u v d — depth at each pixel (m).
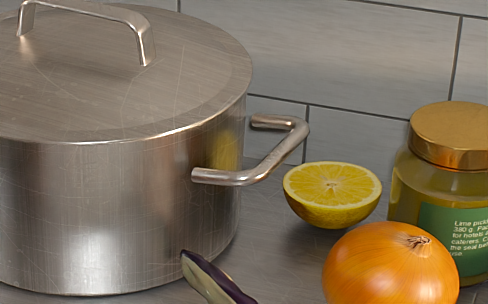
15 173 0.734
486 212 0.748
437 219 0.753
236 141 0.786
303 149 0.955
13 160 0.730
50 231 0.750
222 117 0.755
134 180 0.734
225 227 0.809
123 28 0.816
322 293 0.783
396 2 0.866
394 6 0.869
